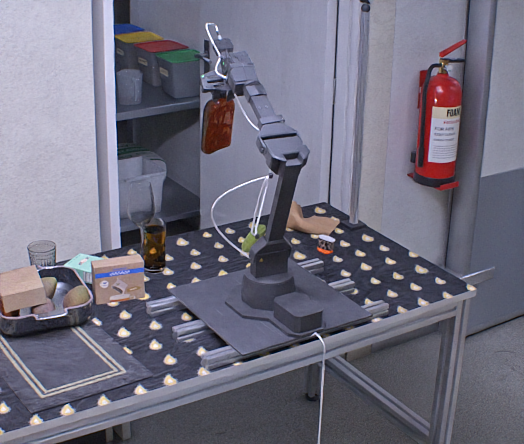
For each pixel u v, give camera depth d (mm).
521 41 3383
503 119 3470
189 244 2815
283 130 2221
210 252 2768
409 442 3148
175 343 2288
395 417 2951
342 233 2913
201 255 2747
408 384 3482
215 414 3284
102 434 3077
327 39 3154
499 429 3215
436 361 3634
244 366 2219
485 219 3604
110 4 2564
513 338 3802
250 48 3562
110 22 2583
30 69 2522
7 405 2017
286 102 3431
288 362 2322
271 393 3414
